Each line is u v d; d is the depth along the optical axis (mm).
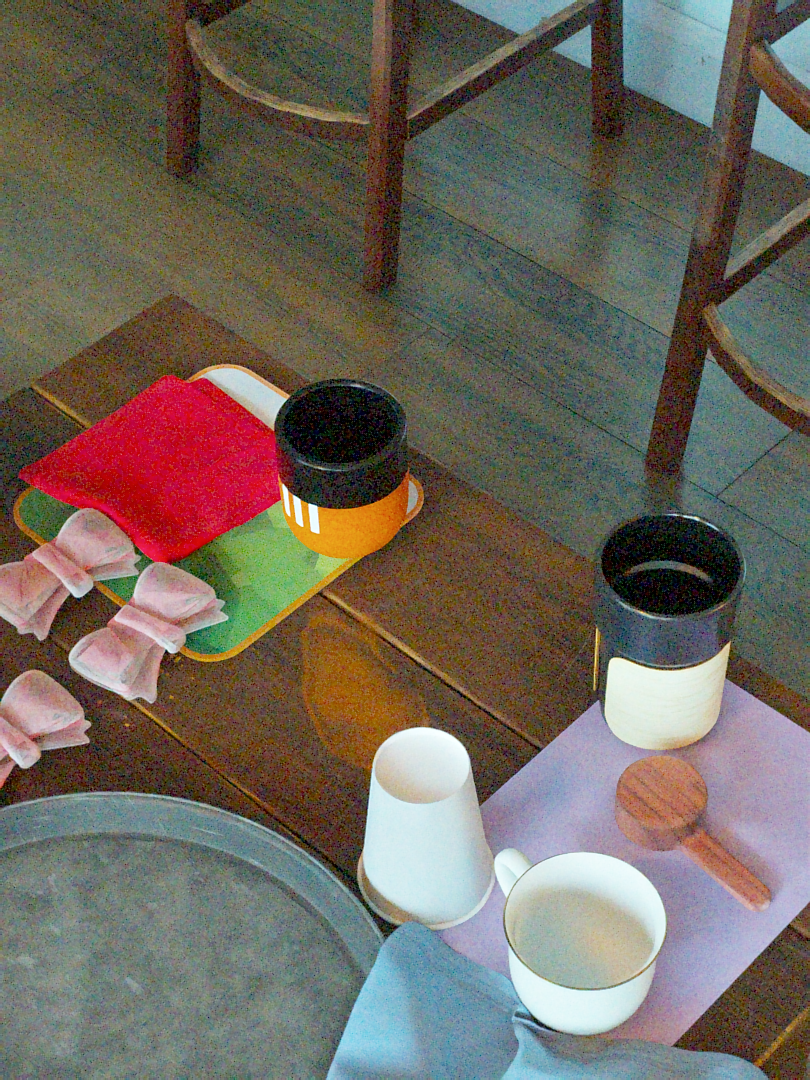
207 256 2733
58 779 1211
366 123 2536
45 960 1120
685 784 1166
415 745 1103
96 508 1336
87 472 1375
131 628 1266
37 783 1209
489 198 2804
